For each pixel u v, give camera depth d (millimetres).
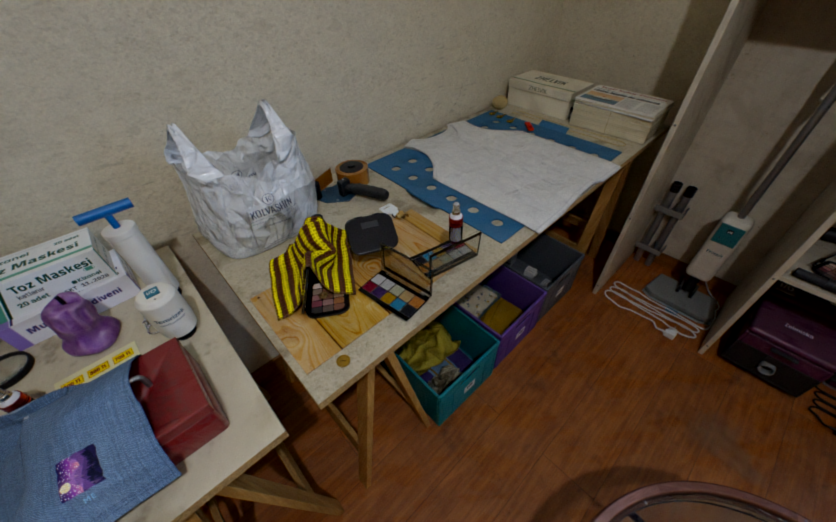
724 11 1258
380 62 1110
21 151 671
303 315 736
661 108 1256
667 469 1177
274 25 859
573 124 1419
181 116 819
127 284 769
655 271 1850
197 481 519
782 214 1405
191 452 541
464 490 1146
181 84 789
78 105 693
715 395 1357
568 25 1646
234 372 647
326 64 994
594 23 1566
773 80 1242
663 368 1445
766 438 1240
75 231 747
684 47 1385
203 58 794
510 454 1222
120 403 491
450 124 1430
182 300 663
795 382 1286
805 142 1260
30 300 676
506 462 1204
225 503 1136
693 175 1563
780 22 1166
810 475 1154
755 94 1293
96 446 462
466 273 820
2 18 582
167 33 732
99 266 725
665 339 1546
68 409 482
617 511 758
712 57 1017
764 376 1356
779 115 1274
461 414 1327
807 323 1306
